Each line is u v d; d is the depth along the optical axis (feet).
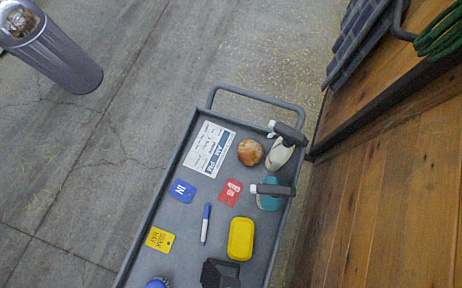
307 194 4.884
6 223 4.856
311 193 4.690
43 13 4.190
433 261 1.477
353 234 2.555
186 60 6.007
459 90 1.703
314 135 5.029
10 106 5.717
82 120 5.550
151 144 5.318
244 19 6.376
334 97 4.470
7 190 5.072
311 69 5.829
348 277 2.368
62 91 5.812
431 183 1.708
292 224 4.710
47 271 4.555
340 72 3.655
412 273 1.605
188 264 2.172
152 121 5.496
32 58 4.340
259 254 2.183
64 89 5.828
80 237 4.735
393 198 2.082
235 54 6.026
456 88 1.707
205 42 6.169
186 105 5.604
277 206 1.777
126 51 6.142
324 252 3.133
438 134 1.804
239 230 2.099
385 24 2.561
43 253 4.658
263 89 5.681
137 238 2.148
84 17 6.541
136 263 2.185
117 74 5.927
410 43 2.234
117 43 6.231
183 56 6.048
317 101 5.550
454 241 1.392
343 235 2.772
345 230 2.765
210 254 2.193
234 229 2.103
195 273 2.147
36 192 5.042
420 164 1.888
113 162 5.208
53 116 5.602
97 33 6.353
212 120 2.619
